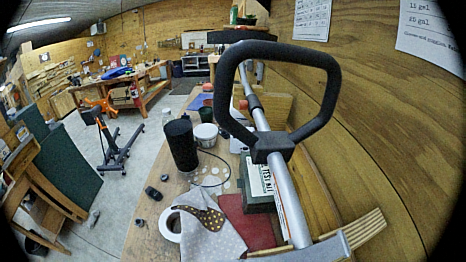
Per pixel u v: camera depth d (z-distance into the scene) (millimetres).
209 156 587
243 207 370
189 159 469
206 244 284
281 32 525
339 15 187
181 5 3777
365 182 161
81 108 2216
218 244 288
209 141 597
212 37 478
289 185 145
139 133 1933
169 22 4135
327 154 291
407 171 79
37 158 370
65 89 2451
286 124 511
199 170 521
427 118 53
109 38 4032
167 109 495
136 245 246
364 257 93
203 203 381
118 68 2167
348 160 217
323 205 250
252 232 321
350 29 172
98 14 2613
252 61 1178
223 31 437
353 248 76
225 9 3996
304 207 331
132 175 1378
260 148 190
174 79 4877
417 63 56
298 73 433
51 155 530
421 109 62
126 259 198
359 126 193
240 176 466
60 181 578
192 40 4608
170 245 272
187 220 307
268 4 590
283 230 114
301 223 104
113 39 4108
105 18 3362
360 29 147
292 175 438
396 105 108
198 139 595
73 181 741
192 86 4085
